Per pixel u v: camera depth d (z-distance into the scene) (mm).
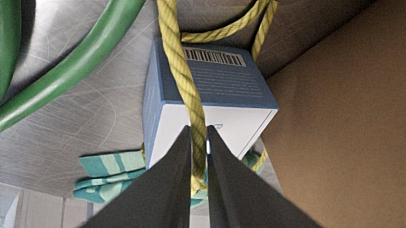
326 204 130
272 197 52
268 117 135
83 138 200
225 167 65
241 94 128
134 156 237
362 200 117
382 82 132
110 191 254
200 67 132
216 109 119
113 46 123
